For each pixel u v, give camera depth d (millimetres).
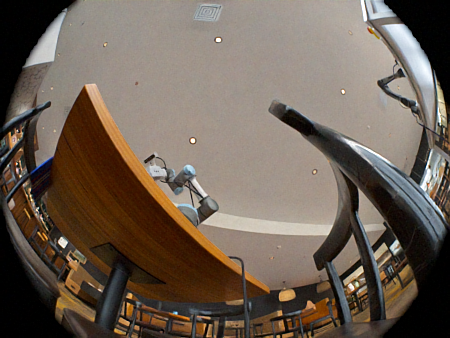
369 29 165
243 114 2344
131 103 2182
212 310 714
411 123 1978
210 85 2130
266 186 2945
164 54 1836
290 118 145
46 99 1605
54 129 2141
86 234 319
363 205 3375
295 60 1885
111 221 267
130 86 2036
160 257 320
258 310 4007
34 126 153
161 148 2585
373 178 59
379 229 3690
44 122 1939
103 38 1395
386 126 2224
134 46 1674
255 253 3352
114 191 227
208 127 2438
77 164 202
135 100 2165
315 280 5035
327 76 1949
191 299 517
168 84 2090
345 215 244
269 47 1812
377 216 3789
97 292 1695
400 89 1605
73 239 373
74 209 266
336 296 200
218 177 2849
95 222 278
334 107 2205
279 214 3294
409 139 2257
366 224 3904
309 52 1779
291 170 2791
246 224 3114
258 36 1724
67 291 906
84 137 178
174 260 321
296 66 1934
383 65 1472
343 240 254
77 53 1344
